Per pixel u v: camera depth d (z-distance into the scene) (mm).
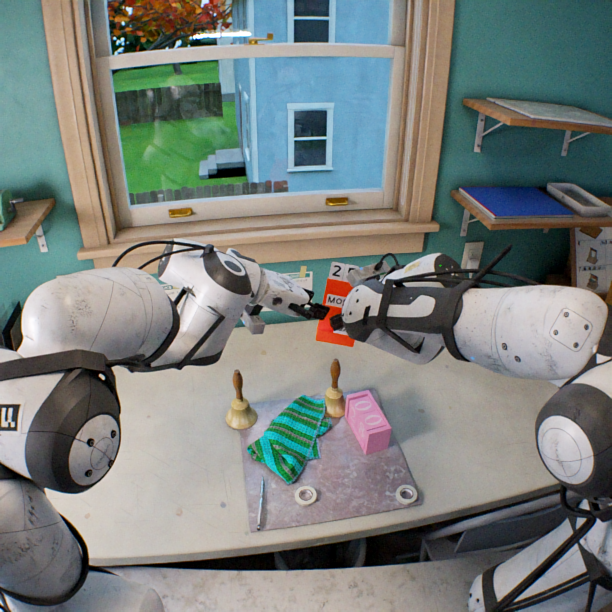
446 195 1383
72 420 363
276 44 1138
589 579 403
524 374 495
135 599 517
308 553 1543
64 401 370
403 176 1368
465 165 1335
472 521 903
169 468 1050
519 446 1088
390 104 1278
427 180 1330
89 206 1209
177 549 879
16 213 1092
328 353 1400
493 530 932
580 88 1235
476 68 1171
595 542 408
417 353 737
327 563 1559
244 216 1401
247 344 1435
